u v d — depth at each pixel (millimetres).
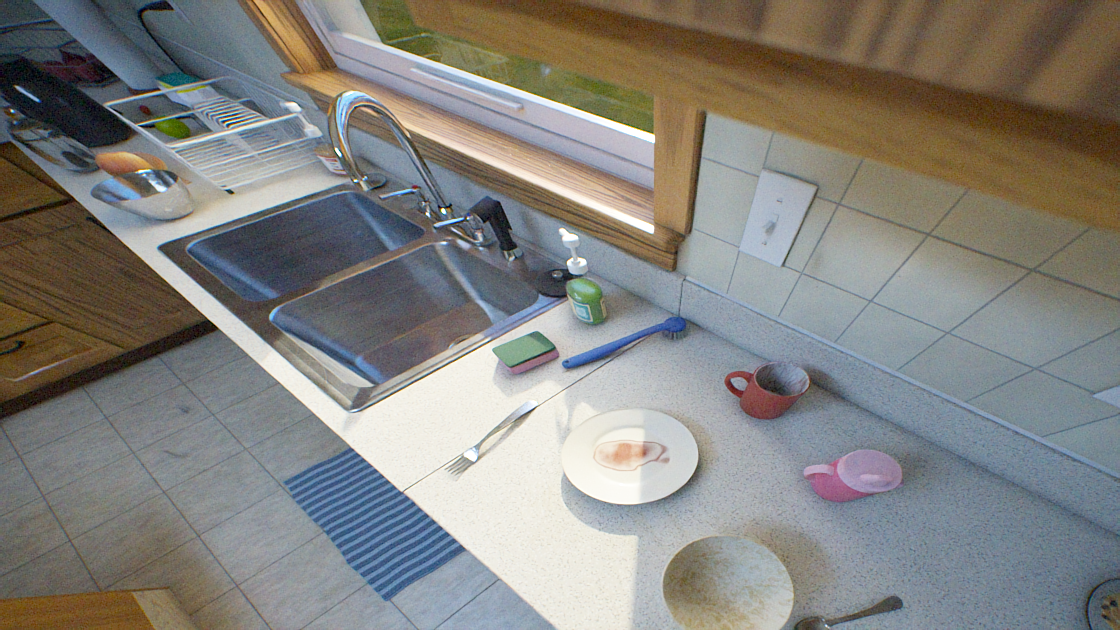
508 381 616
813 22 86
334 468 1475
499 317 944
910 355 467
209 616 1214
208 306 703
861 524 497
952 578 463
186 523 1368
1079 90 72
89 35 1050
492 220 682
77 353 1543
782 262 463
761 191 404
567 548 480
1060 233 291
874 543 485
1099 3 63
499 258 775
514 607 1230
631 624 436
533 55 156
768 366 526
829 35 86
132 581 1267
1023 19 69
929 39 78
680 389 609
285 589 1256
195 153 956
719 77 122
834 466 464
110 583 1264
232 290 724
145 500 1412
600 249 667
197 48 1078
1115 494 441
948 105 96
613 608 445
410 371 623
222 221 842
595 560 473
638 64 133
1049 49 70
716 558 467
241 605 1231
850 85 104
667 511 505
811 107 113
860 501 513
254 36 814
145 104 1153
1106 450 414
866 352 506
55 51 1317
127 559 1303
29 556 1307
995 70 76
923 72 82
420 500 512
